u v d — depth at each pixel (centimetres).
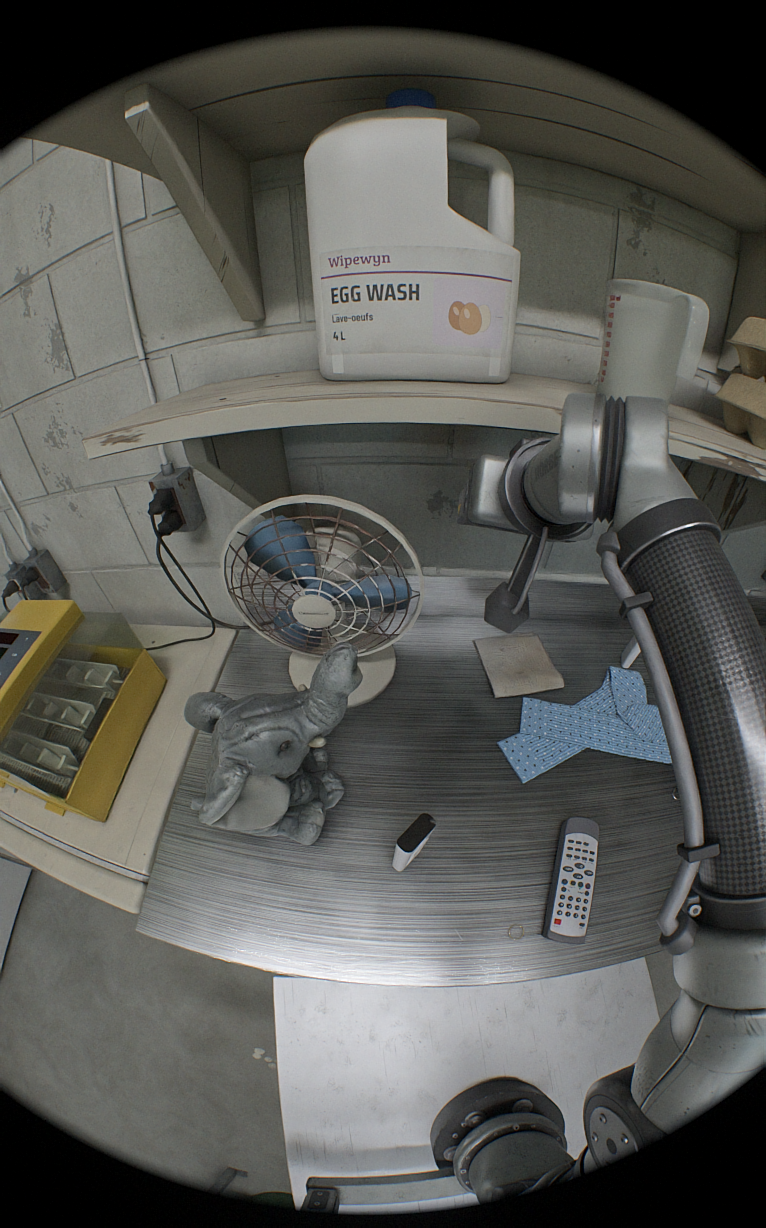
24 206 16.8
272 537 37.5
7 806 42.5
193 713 35.9
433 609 70.6
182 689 63.3
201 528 60.8
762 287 17.4
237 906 34.9
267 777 32.5
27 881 88.5
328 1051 26.9
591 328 32.8
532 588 64.6
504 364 25.7
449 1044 27.0
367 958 30.8
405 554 62.2
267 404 22.6
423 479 51.9
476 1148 11.6
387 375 26.8
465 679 59.8
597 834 37.3
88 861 39.7
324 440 48.5
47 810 43.5
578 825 38.5
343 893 36.6
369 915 34.6
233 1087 49.3
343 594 38.7
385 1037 28.4
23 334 32.4
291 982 34.1
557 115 9.9
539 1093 18.0
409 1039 28.0
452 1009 30.8
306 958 30.7
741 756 6.6
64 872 36.9
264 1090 49.9
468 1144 12.3
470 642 65.9
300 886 37.2
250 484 38.7
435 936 32.3
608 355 24.4
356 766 49.4
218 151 15.2
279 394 24.7
